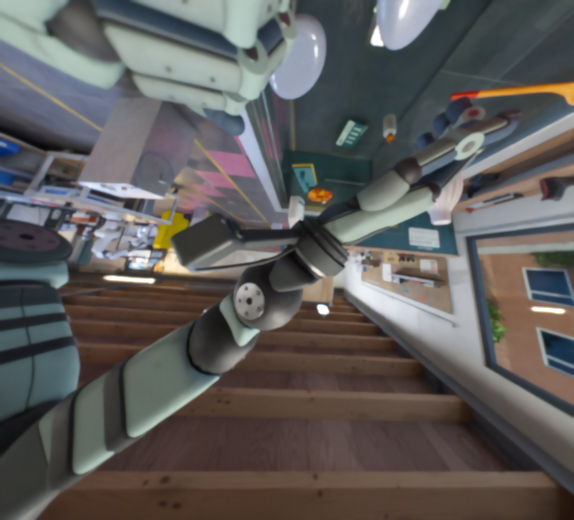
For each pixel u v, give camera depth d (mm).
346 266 6326
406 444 1301
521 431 1285
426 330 2283
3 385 139
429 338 2221
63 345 179
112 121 1129
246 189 2696
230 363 129
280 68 194
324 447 1231
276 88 219
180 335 133
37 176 1717
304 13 158
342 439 1297
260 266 130
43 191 3049
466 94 218
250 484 884
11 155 1655
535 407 1225
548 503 964
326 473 956
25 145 1679
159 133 1132
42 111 1380
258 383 1785
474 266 1776
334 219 110
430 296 2248
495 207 1607
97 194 3753
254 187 2586
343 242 116
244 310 115
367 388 1848
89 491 817
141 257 5494
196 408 1389
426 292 2324
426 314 2267
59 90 1168
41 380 155
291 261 113
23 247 209
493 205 1582
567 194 1174
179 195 3311
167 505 828
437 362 2066
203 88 58
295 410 1444
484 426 1452
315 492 888
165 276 5924
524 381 1320
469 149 78
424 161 84
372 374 2082
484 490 953
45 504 123
